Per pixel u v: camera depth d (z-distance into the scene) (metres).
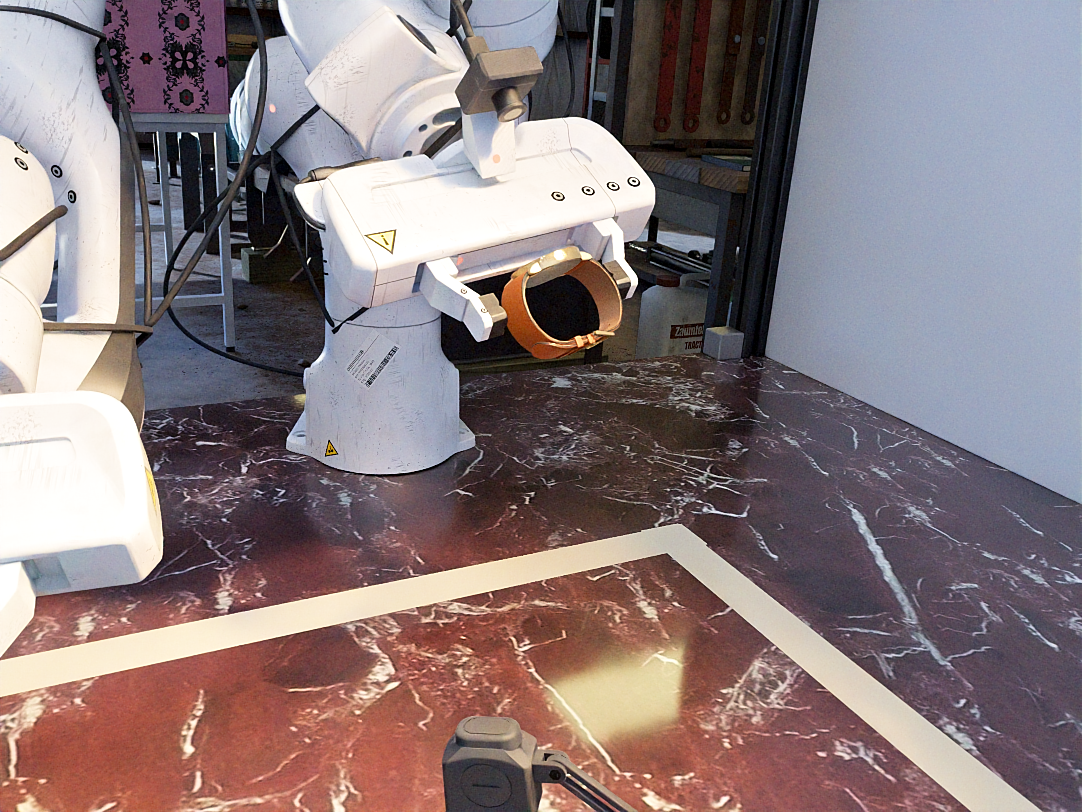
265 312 4.133
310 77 0.530
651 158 2.550
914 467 1.022
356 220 0.508
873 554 0.838
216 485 0.879
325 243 0.529
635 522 0.865
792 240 1.284
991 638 0.727
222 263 3.501
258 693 0.614
